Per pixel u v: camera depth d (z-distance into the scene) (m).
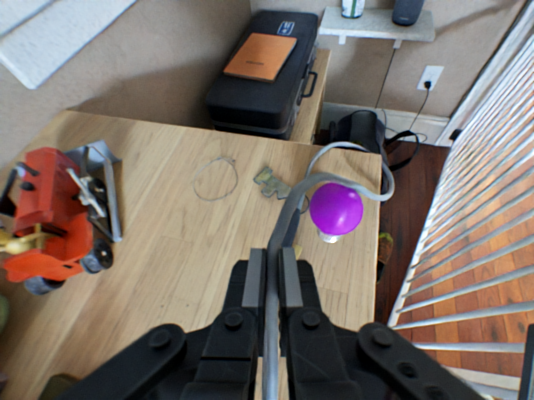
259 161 0.313
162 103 0.624
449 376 0.057
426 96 1.178
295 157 0.312
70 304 0.239
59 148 0.349
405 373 0.057
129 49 0.500
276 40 0.816
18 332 0.229
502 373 0.856
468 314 0.481
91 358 0.214
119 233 0.268
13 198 0.309
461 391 0.054
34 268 0.208
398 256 1.085
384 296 1.007
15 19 0.300
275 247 0.105
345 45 1.077
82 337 0.223
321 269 0.240
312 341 0.065
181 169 0.315
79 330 0.227
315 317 0.071
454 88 1.113
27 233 0.217
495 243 1.085
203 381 0.055
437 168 1.304
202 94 0.798
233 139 0.335
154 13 0.546
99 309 0.235
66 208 0.242
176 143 0.338
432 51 1.010
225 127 0.756
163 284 0.243
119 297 0.239
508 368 0.862
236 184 0.296
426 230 1.053
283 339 0.083
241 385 0.051
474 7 0.862
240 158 0.317
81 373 0.209
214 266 0.249
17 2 0.299
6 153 0.339
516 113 0.717
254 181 0.295
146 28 0.532
